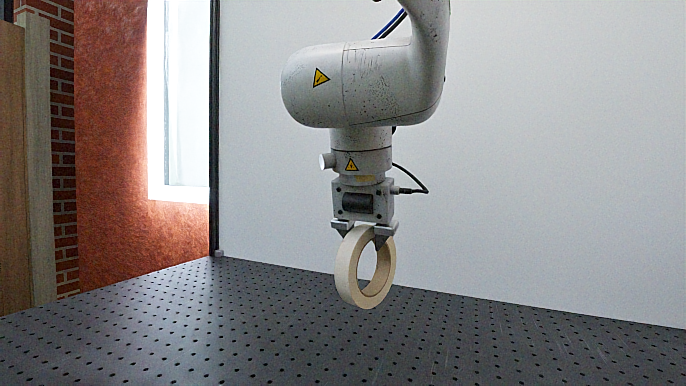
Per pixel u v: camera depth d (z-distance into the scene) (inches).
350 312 21.73
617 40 20.37
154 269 54.90
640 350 17.25
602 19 20.63
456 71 24.59
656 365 15.74
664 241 19.87
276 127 31.70
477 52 23.90
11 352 15.56
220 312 21.18
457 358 16.41
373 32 27.16
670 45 19.26
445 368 15.53
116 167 57.93
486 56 23.66
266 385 13.98
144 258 55.87
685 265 19.47
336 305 22.84
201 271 29.72
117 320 19.52
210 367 15.15
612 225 20.98
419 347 17.44
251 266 31.76
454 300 24.18
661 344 17.81
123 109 56.34
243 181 33.74
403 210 26.84
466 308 22.74
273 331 18.85
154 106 53.20
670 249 19.76
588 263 21.64
